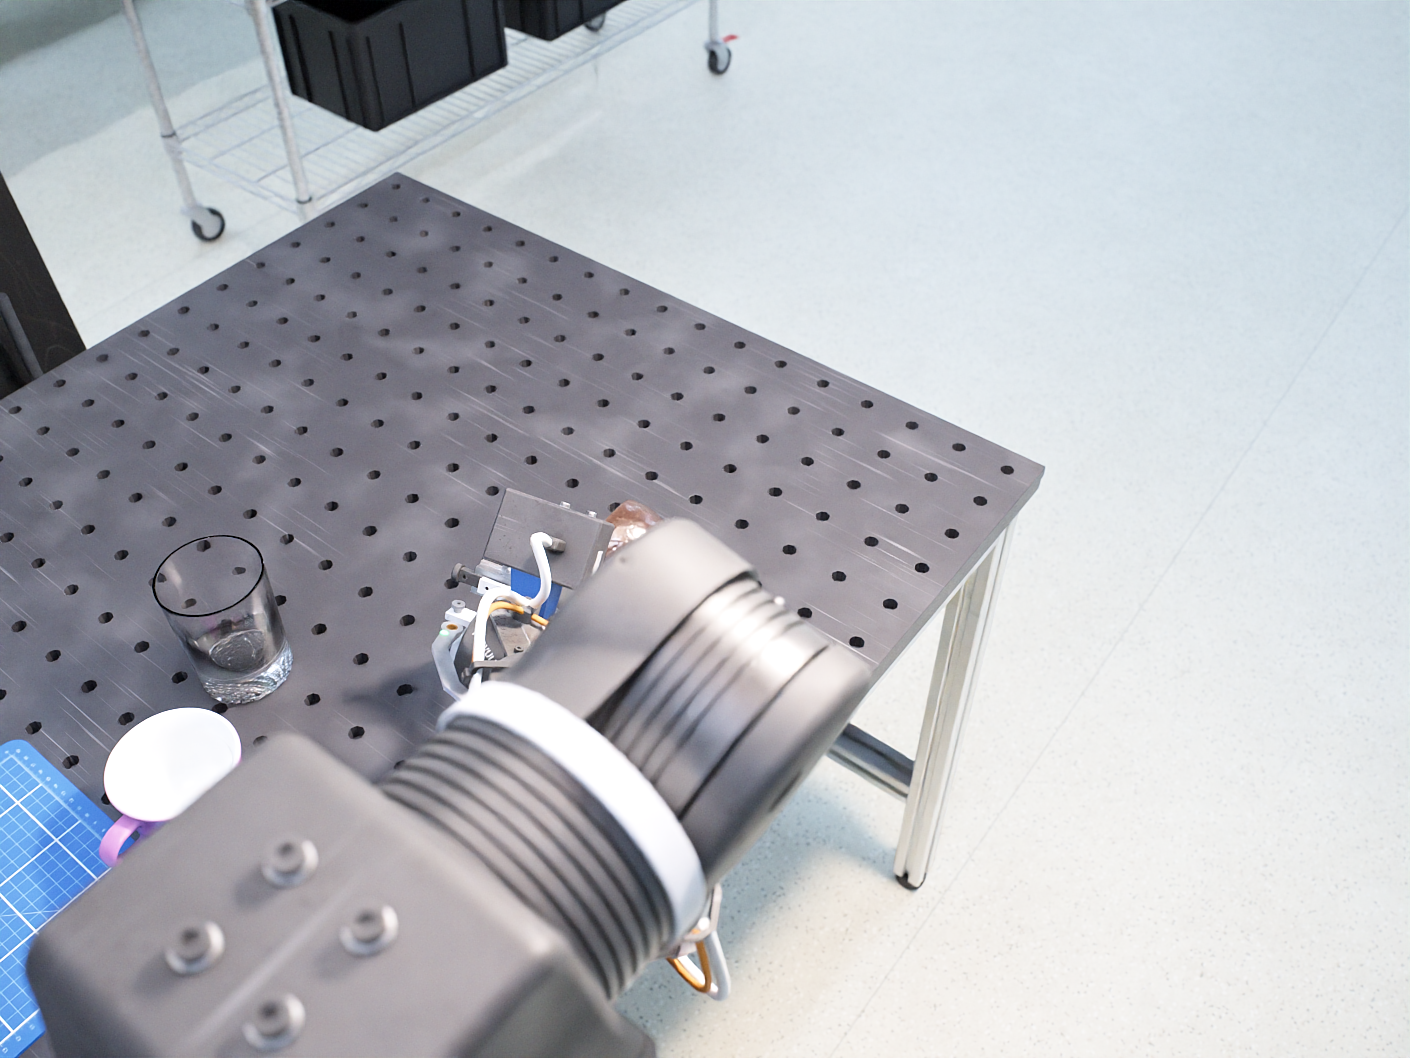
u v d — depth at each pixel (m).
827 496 1.138
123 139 3.052
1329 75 3.281
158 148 3.019
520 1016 0.308
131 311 2.563
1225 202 2.842
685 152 2.985
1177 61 3.324
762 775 0.385
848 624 1.036
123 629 1.032
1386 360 2.449
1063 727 1.854
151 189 2.889
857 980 1.589
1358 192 2.878
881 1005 1.566
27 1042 0.791
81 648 1.018
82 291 2.613
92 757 0.945
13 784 0.925
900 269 2.654
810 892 1.673
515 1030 0.310
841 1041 1.535
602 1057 0.373
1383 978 1.582
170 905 0.317
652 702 0.396
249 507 1.129
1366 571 2.065
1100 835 1.730
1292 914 1.645
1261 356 2.456
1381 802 1.761
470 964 0.307
